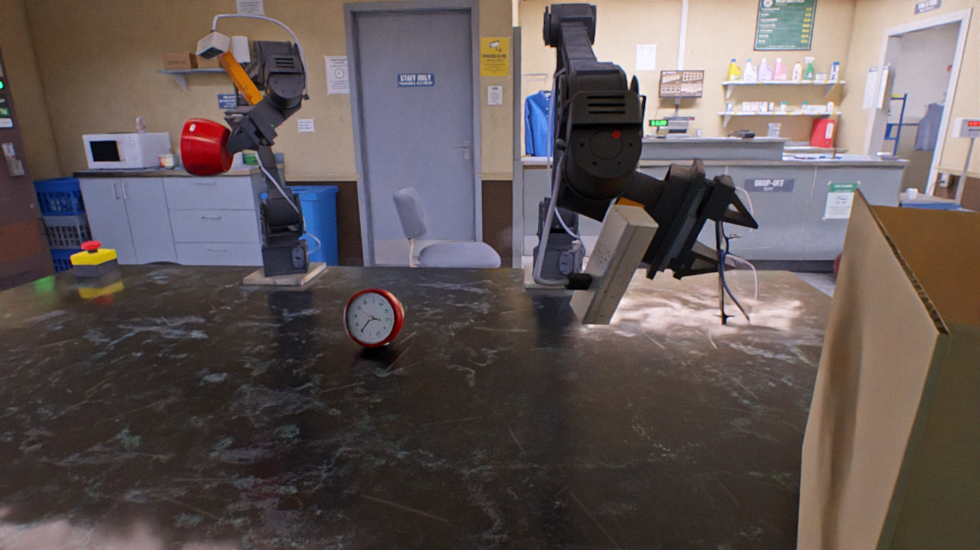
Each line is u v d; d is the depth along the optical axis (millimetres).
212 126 806
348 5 3716
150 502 487
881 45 5022
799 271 4060
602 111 393
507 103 3835
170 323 932
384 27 3824
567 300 1027
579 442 575
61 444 576
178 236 3797
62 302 1050
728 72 5727
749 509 469
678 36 5665
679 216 422
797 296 1029
